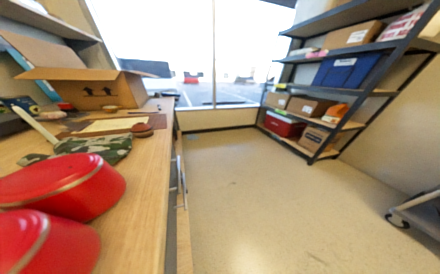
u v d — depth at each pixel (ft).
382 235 2.485
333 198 3.230
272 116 5.917
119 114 2.013
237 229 2.506
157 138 1.296
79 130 1.386
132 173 0.830
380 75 2.490
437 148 2.855
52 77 1.496
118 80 1.994
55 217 0.363
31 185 0.397
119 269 0.422
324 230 2.537
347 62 3.095
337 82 3.366
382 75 2.467
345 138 4.490
